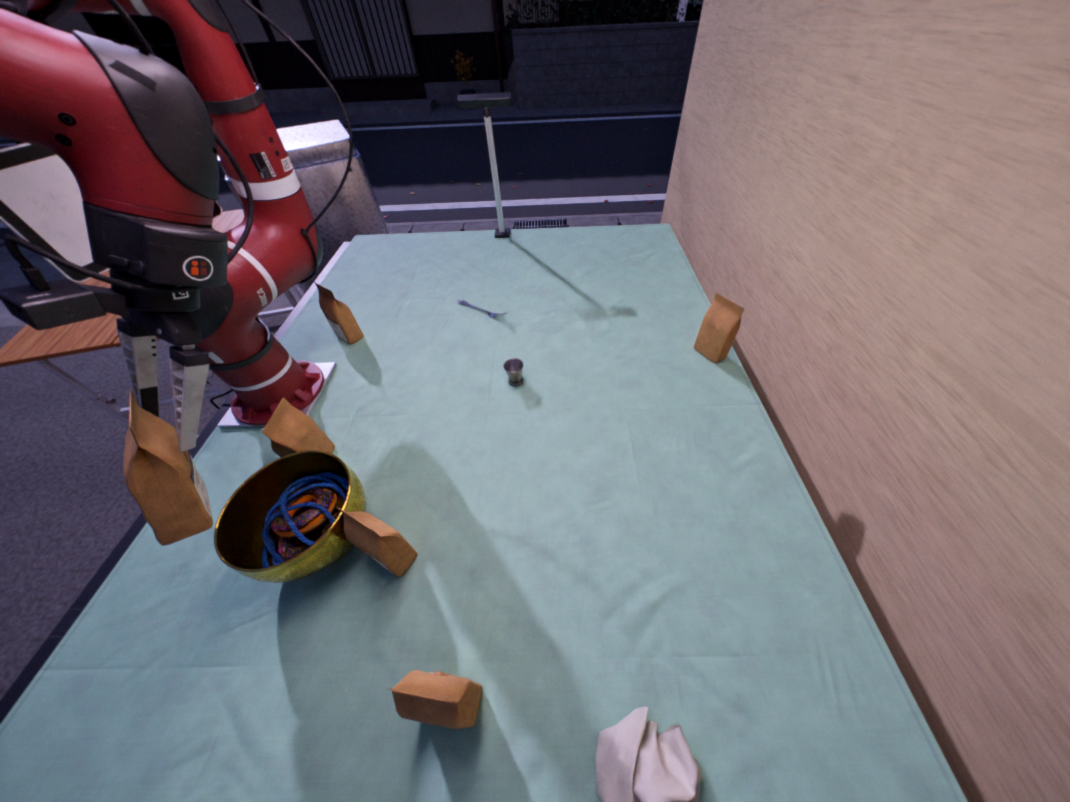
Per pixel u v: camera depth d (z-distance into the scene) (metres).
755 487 0.730
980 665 0.612
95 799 0.474
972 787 0.631
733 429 0.824
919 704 0.720
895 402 0.745
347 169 0.694
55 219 0.517
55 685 0.554
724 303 0.882
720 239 1.470
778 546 0.655
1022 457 0.546
